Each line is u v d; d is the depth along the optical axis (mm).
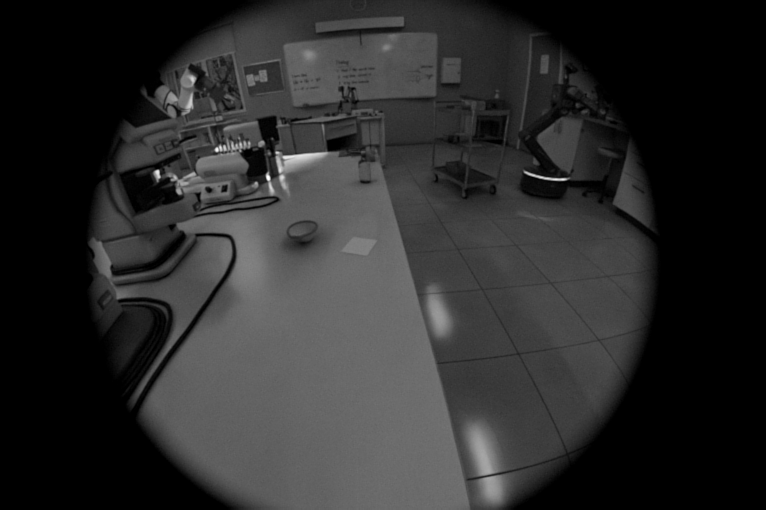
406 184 3183
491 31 4243
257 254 507
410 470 196
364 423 233
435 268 1682
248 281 433
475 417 891
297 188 856
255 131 2660
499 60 4557
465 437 836
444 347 1168
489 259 1728
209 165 779
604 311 1244
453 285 1528
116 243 415
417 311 351
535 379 988
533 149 2423
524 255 1740
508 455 765
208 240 577
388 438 220
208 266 481
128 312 348
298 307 372
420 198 2753
